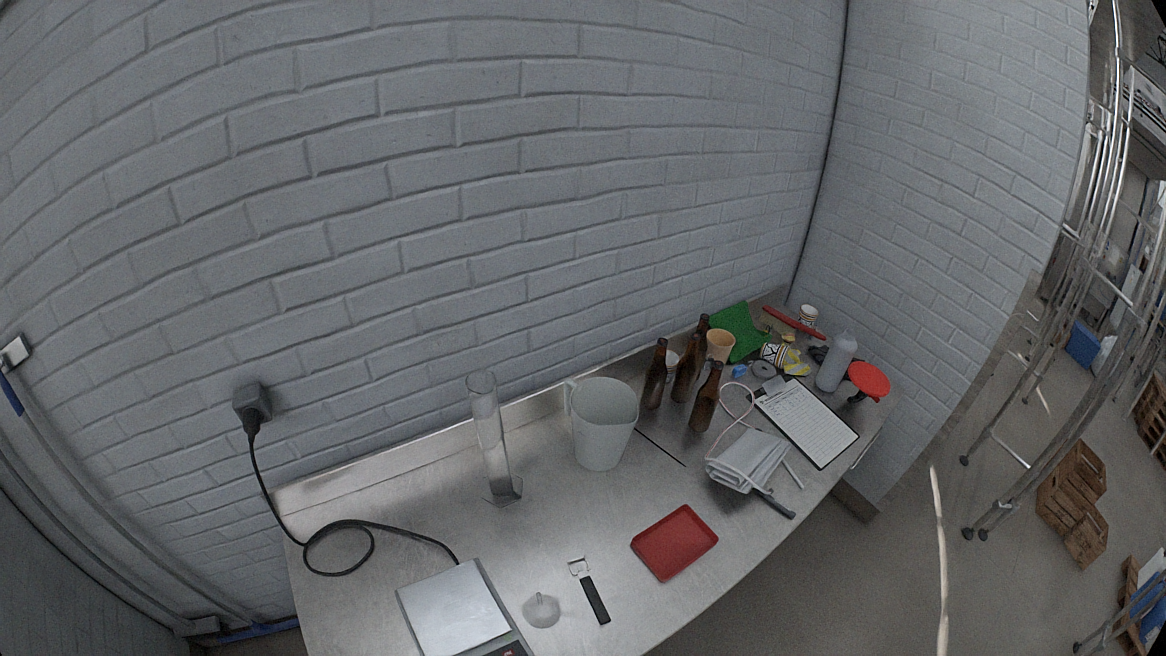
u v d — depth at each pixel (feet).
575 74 2.359
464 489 2.959
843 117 4.036
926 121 3.091
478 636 1.869
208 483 2.231
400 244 2.367
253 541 2.736
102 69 0.712
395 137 2.007
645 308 4.004
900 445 4.510
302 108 1.624
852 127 3.986
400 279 2.487
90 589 1.311
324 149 1.813
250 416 2.005
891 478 4.702
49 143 0.618
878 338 4.582
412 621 1.892
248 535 2.673
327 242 2.090
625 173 3.012
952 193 3.127
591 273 3.372
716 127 3.247
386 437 3.070
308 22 1.381
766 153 3.805
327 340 2.388
